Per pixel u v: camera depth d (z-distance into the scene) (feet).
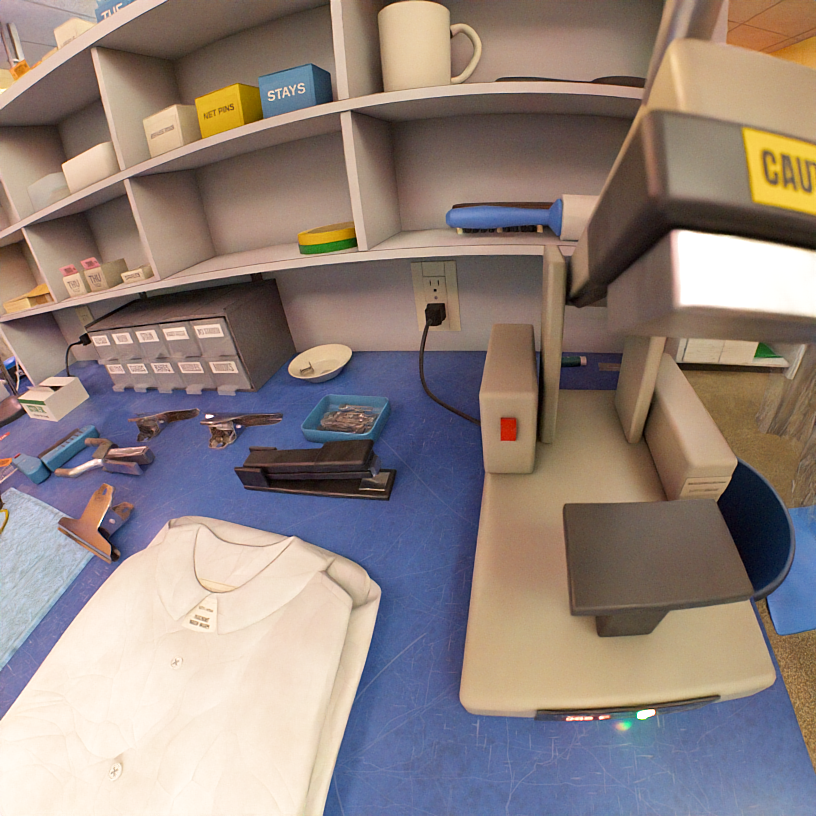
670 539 0.522
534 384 0.879
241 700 0.531
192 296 1.711
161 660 0.560
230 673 0.579
